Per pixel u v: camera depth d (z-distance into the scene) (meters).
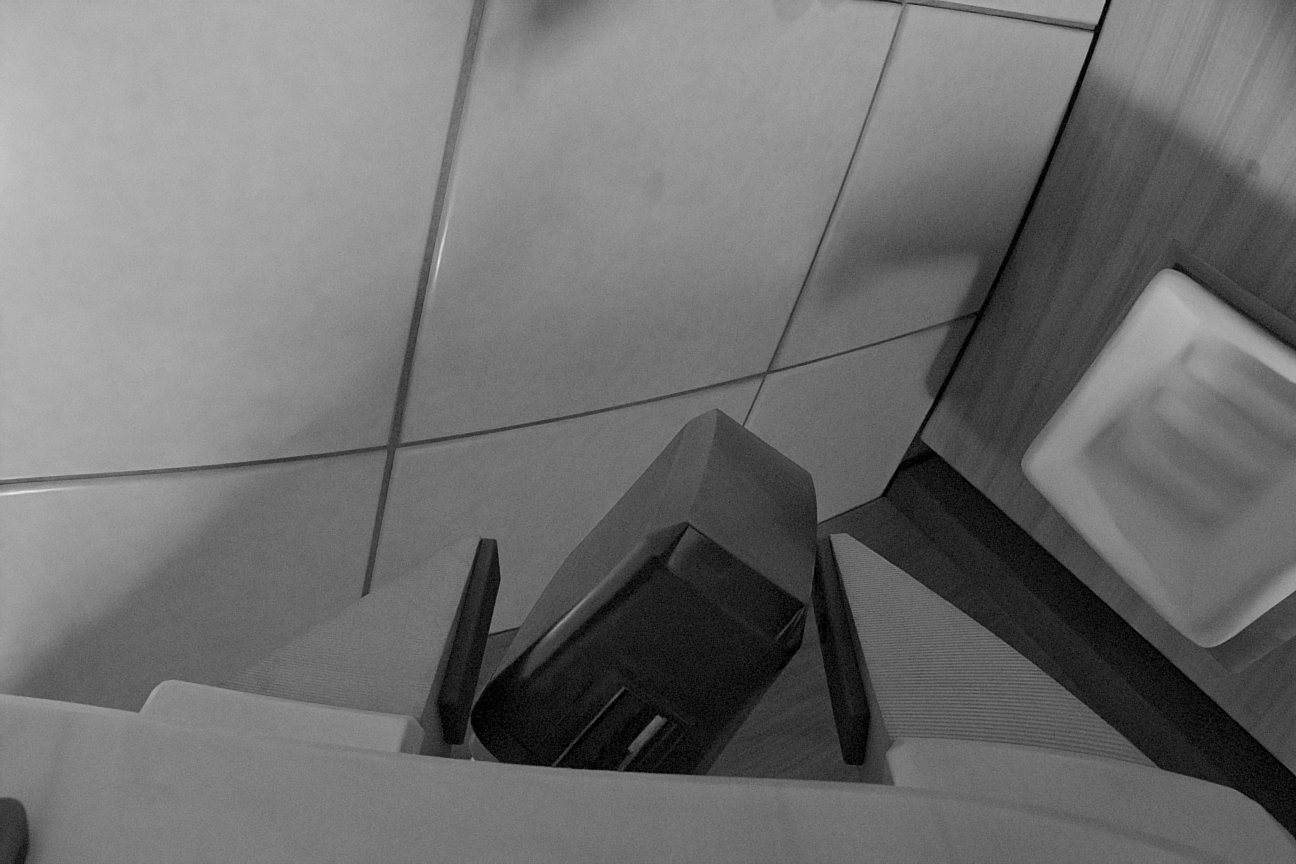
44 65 0.165
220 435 0.219
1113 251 0.340
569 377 0.271
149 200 0.186
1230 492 0.273
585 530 0.313
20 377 0.186
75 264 0.183
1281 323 0.252
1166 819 0.057
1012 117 0.340
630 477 0.310
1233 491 0.272
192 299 0.200
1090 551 0.332
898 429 0.408
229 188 0.195
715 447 0.103
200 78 0.182
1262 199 0.286
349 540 0.258
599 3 0.221
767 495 0.097
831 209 0.300
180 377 0.207
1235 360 0.274
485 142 0.222
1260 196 0.287
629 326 0.274
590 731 0.076
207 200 0.193
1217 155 0.302
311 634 0.082
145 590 0.228
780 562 0.082
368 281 0.222
